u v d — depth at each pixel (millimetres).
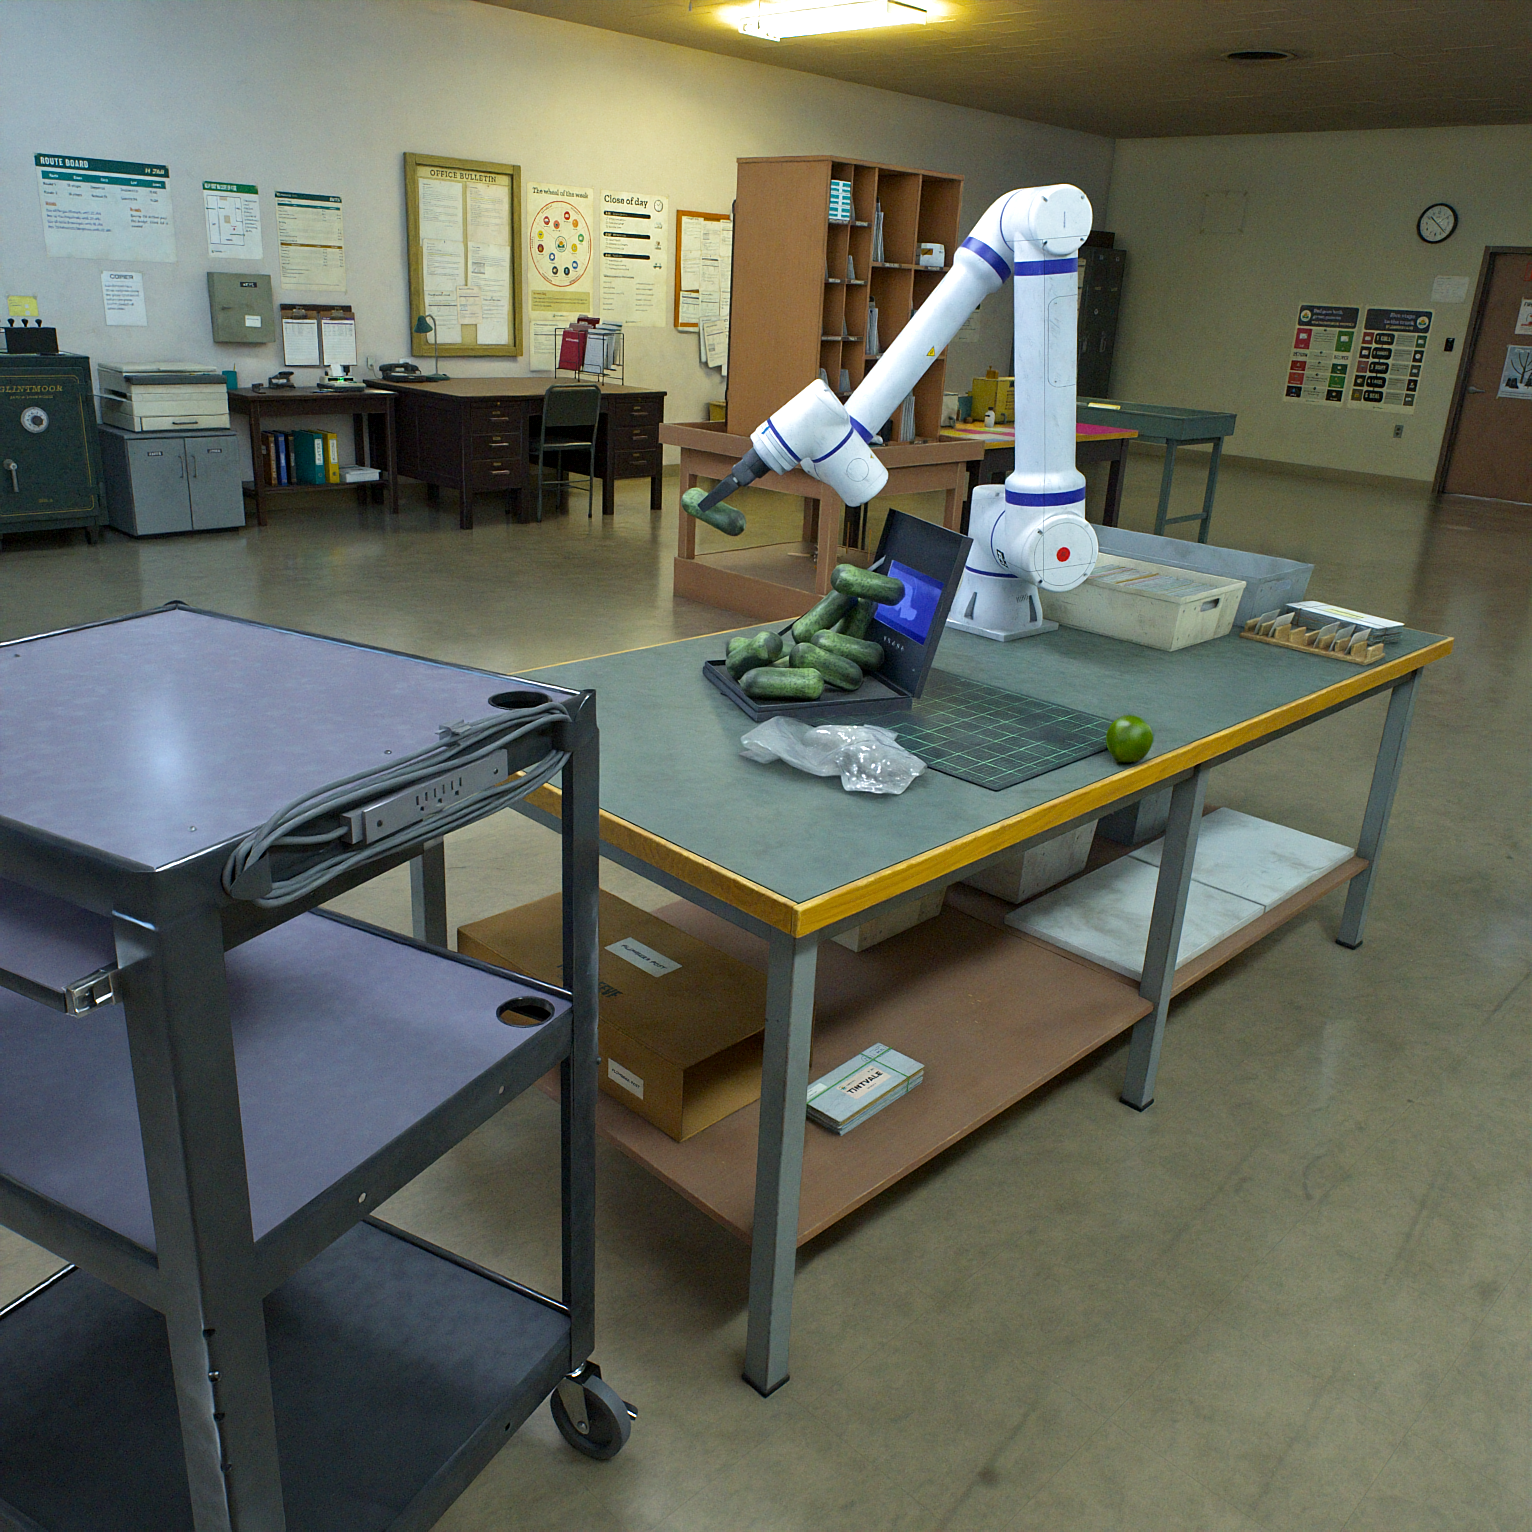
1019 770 2024
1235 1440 1839
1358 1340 2030
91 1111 1324
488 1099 1405
